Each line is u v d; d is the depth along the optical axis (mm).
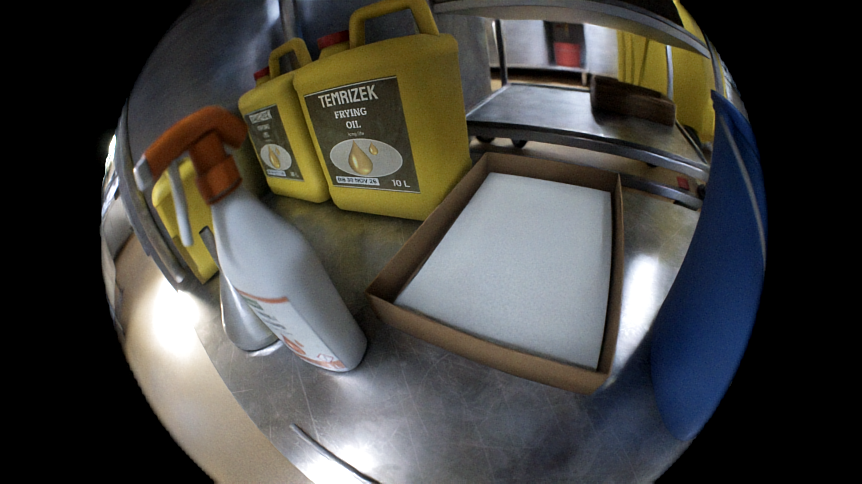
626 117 628
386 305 263
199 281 404
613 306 233
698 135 714
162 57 224
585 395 196
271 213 176
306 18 655
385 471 169
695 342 119
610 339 201
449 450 183
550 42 2286
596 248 310
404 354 267
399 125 337
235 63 461
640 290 266
